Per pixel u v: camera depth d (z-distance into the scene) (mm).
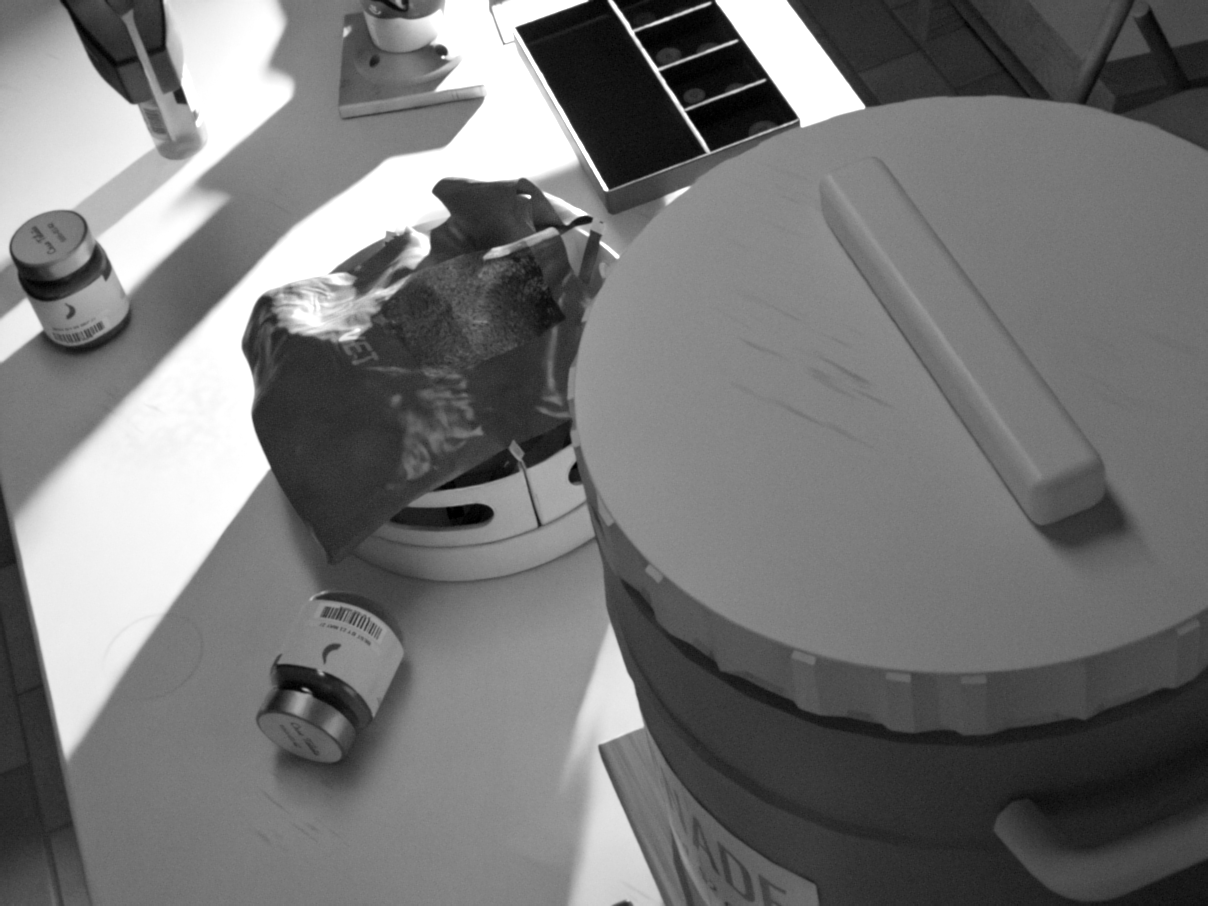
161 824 1364
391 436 1403
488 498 1394
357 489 1391
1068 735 694
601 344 795
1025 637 676
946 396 749
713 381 772
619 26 1768
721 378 773
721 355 780
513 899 1284
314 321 1489
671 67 1704
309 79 1864
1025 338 761
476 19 1858
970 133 838
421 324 1449
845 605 696
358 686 1344
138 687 1442
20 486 1589
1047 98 2648
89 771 1402
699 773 814
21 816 2285
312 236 1723
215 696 1426
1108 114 832
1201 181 799
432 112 1804
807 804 761
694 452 751
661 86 1694
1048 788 718
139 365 1655
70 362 1671
